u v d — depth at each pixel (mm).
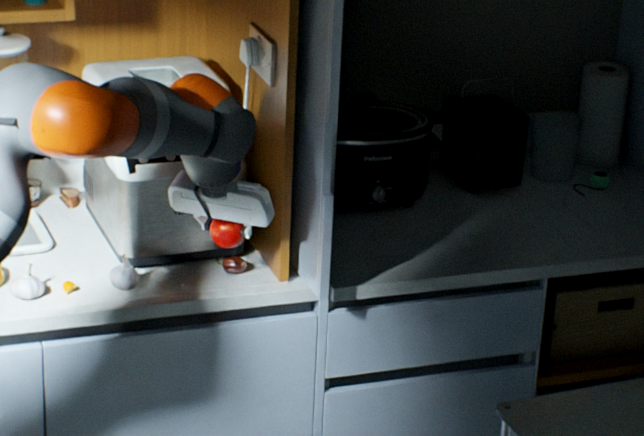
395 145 3328
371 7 3513
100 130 2377
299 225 3048
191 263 3113
